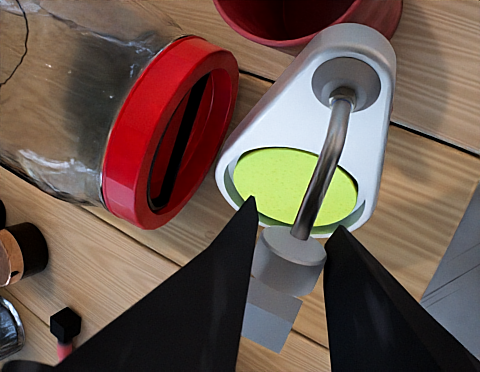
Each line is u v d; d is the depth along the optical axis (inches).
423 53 9.06
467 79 8.71
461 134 8.99
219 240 3.42
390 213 10.09
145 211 8.85
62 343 16.40
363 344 3.75
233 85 10.40
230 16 7.23
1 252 15.16
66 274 16.46
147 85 7.55
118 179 7.90
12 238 15.56
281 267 4.49
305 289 4.64
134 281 14.64
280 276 4.52
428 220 9.68
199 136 11.53
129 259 14.56
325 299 4.62
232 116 11.68
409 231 9.94
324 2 9.75
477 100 8.69
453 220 9.40
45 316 17.79
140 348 2.04
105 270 15.27
